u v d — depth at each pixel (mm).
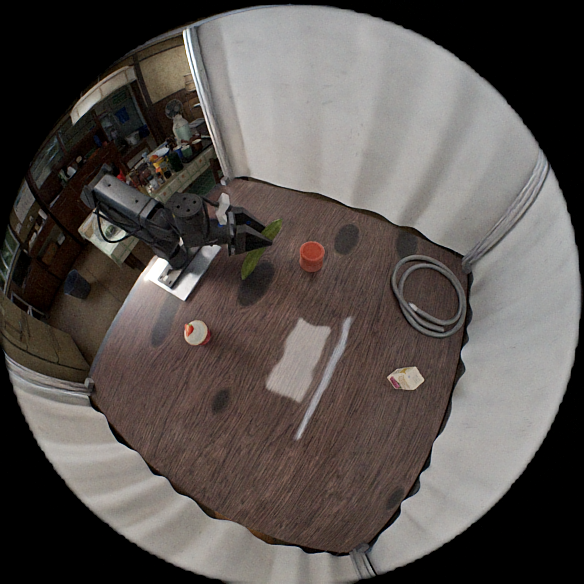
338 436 421
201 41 235
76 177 1394
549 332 166
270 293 575
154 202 383
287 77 359
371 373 476
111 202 334
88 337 1498
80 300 1679
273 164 673
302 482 378
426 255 602
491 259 465
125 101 2409
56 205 1277
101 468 231
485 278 470
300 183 706
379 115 372
